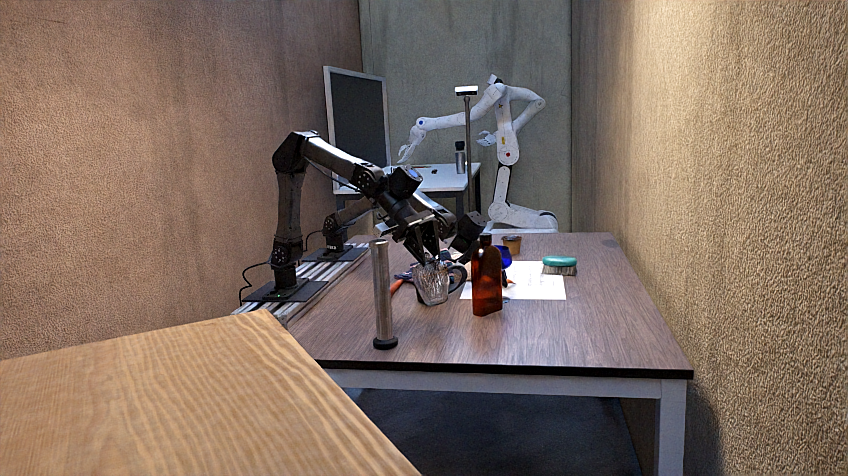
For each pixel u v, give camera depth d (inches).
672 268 61.12
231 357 35.25
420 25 201.61
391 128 210.62
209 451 25.32
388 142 206.84
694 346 53.31
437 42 201.85
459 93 95.03
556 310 61.76
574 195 191.85
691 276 53.96
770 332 36.33
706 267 49.32
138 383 32.36
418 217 57.55
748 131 39.46
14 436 27.41
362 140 177.04
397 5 201.50
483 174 208.61
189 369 33.85
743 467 41.34
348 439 25.69
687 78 54.31
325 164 60.67
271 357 34.94
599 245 88.72
